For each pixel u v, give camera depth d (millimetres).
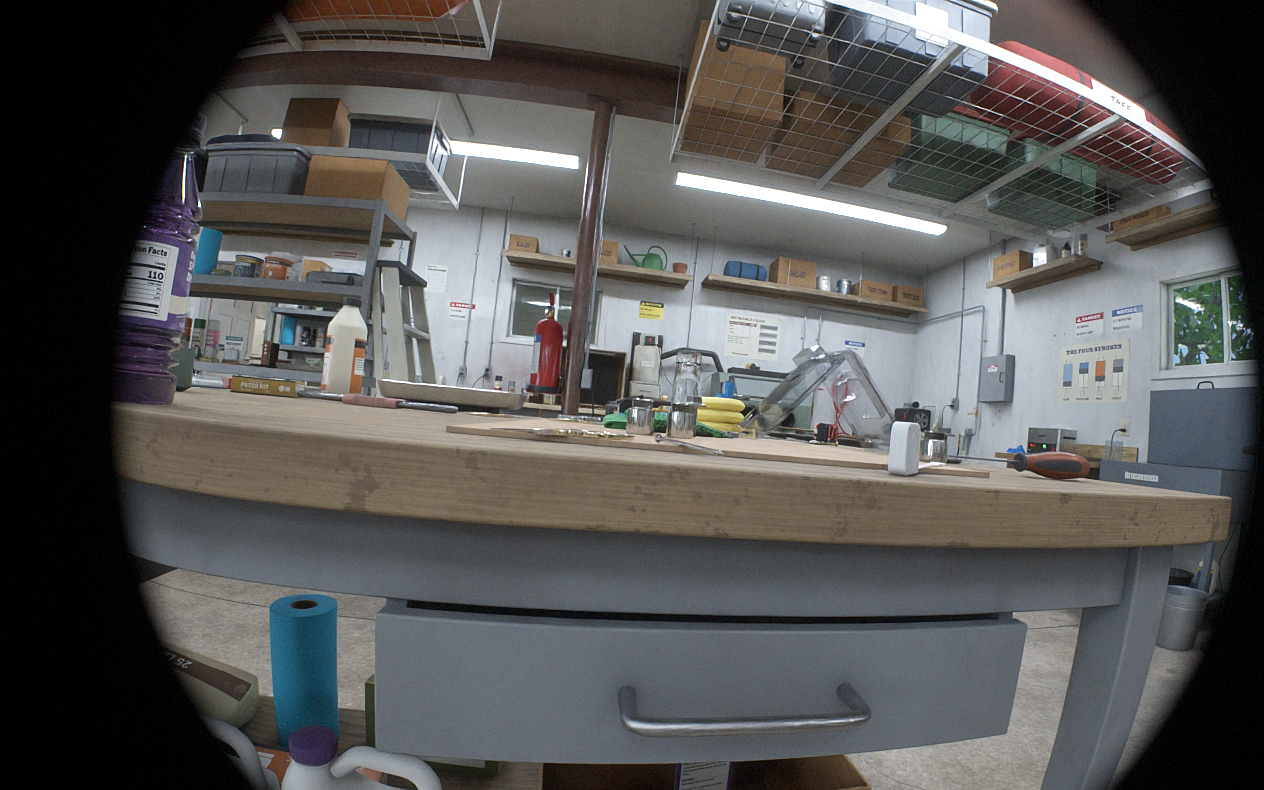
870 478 279
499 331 4914
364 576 271
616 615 493
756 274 5067
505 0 2169
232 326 4945
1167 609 1981
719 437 606
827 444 888
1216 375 2456
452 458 238
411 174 2949
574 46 2503
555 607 290
